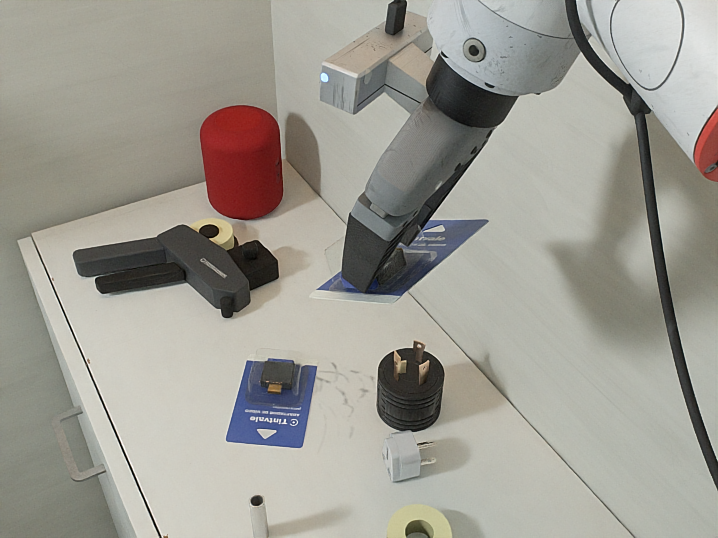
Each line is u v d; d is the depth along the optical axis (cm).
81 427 129.4
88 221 109.1
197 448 80.7
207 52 107.1
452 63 40.3
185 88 108.5
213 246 99.8
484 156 75.2
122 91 104.2
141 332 93.1
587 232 65.7
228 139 100.7
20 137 100.8
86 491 145.4
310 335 92.9
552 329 74.6
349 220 45.4
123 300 97.2
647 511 70.8
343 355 90.5
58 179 106.8
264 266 97.4
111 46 100.0
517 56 37.7
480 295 84.1
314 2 96.0
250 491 76.9
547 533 73.7
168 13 101.2
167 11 101.0
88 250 99.7
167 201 112.7
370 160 96.5
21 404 125.9
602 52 57.9
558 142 65.3
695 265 56.7
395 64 44.3
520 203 72.6
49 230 107.5
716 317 56.5
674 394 62.9
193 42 105.3
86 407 84.8
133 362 89.5
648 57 28.7
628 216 61.0
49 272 101.0
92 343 91.7
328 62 42.8
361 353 90.8
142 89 105.4
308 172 115.4
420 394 79.2
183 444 81.0
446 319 92.6
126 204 114.4
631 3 28.9
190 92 109.3
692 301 58.0
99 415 84.0
